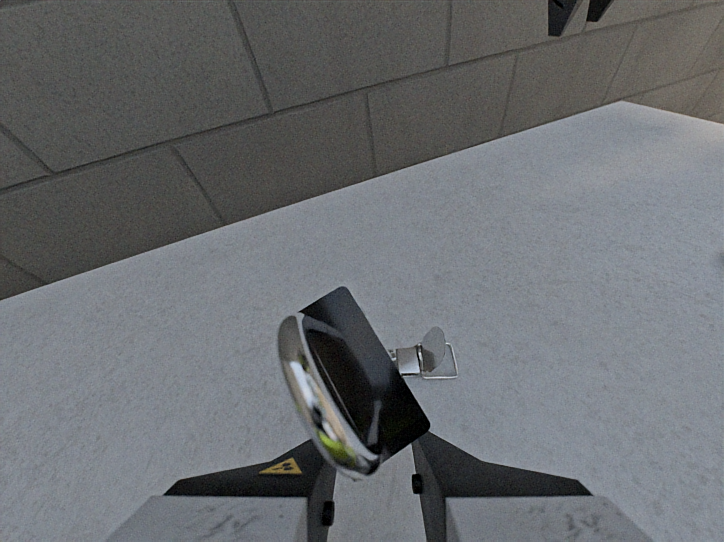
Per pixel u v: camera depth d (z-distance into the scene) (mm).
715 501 137
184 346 253
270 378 219
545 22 578
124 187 492
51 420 219
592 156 383
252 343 245
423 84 571
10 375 257
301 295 277
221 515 54
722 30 787
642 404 171
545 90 698
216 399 213
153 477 181
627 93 817
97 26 354
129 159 466
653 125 423
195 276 321
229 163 533
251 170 558
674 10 678
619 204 305
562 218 302
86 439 205
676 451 153
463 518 53
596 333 207
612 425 166
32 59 351
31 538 166
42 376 251
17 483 189
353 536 148
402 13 474
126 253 573
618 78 763
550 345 206
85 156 441
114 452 196
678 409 166
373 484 163
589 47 660
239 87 458
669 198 301
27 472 193
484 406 184
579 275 246
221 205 583
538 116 748
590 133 432
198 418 205
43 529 168
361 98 544
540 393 184
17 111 377
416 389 198
